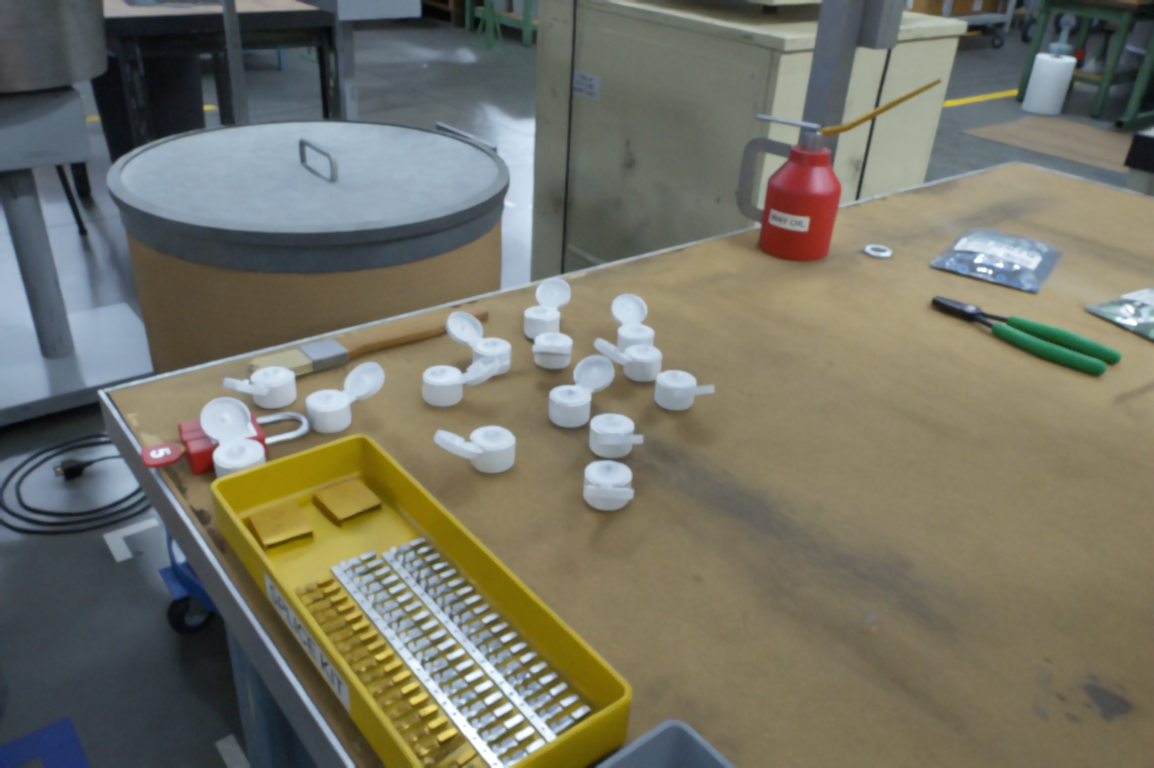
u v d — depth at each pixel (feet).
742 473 1.947
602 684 1.342
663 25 5.886
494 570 1.520
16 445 6.214
